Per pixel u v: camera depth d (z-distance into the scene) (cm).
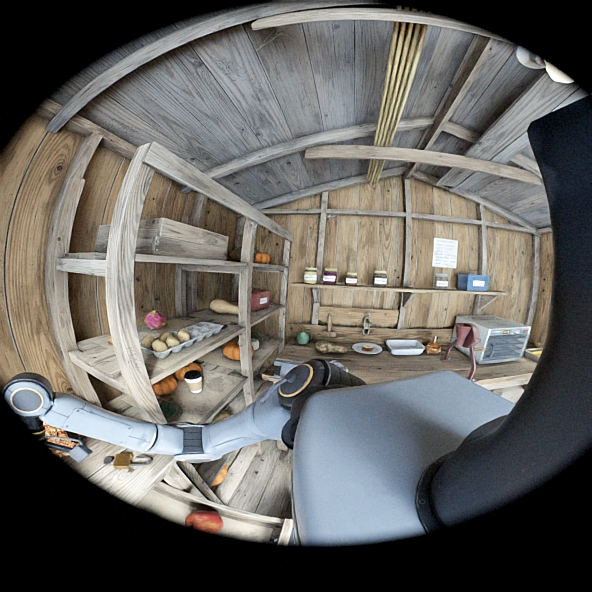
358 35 21.8
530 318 116.1
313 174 114.9
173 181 74.2
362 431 9.0
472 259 126.5
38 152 18.0
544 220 98.9
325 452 7.2
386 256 134.0
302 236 140.4
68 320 31.3
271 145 75.4
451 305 128.8
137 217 27.1
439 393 12.8
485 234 119.0
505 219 121.8
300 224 140.5
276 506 39.1
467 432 7.5
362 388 14.6
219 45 19.4
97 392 38.5
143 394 25.9
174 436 20.2
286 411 20.2
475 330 77.3
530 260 119.4
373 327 135.5
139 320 65.3
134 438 15.2
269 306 122.0
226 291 136.9
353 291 136.9
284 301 131.7
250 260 76.5
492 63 23.7
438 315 130.0
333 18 11.7
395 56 24.3
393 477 5.0
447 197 127.7
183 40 13.0
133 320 27.6
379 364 96.3
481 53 18.8
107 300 24.8
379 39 23.2
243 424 21.0
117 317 24.5
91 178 37.6
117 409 35.4
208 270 78.0
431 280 130.5
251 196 123.8
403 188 129.5
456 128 65.2
